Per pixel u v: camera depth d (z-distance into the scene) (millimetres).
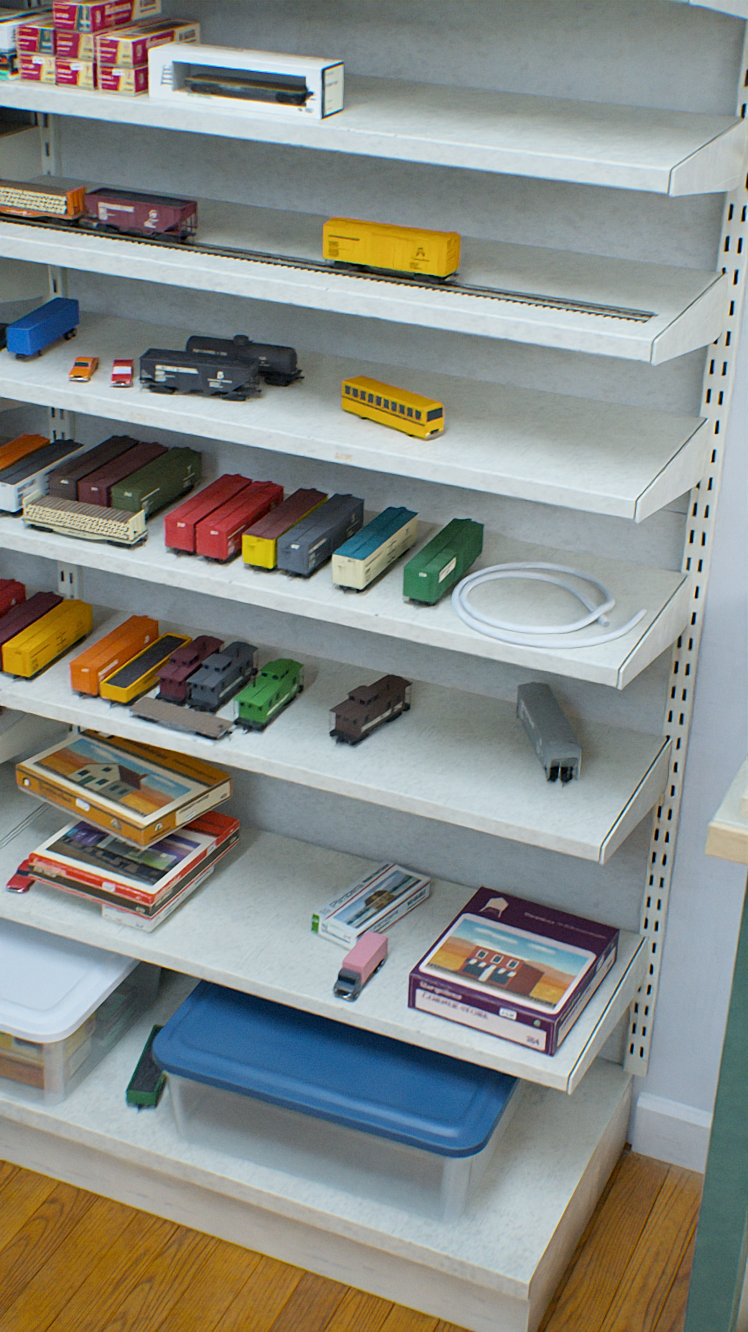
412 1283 2159
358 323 2093
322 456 1875
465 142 1681
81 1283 2199
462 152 1680
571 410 1965
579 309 1751
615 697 2160
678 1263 2254
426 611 1938
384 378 2038
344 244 1813
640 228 1915
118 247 1899
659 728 2153
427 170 1984
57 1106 2283
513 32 1885
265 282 1818
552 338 1719
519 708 2140
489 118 1776
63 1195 2324
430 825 2349
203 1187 2239
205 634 2334
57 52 1830
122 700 2149
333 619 1953
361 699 2091
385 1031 2115
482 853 2334
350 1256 2183
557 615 1938
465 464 1820
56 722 2465
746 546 2016
